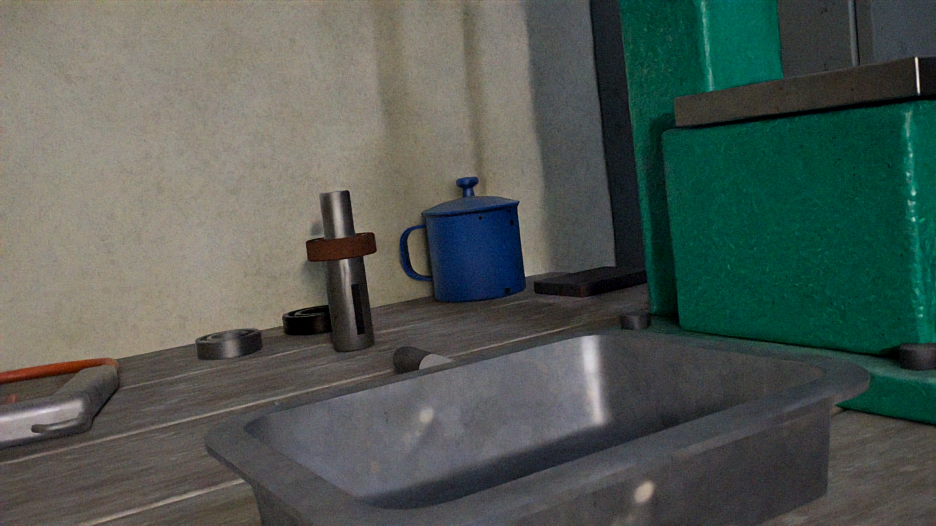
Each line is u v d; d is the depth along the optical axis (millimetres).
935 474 328
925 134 391
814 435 305
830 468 346
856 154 409
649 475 267
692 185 496
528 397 404
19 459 501
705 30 505
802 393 291
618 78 1028
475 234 855
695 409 373
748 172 462
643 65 546
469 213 852
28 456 504
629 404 408
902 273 398
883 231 403
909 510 302
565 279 853
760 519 296
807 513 309
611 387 416
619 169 1050
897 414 389
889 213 399
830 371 312
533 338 659
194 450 475
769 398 290
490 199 872
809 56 813
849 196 415
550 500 233
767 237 458
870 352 419
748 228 468
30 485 449
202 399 591
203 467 444
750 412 278
